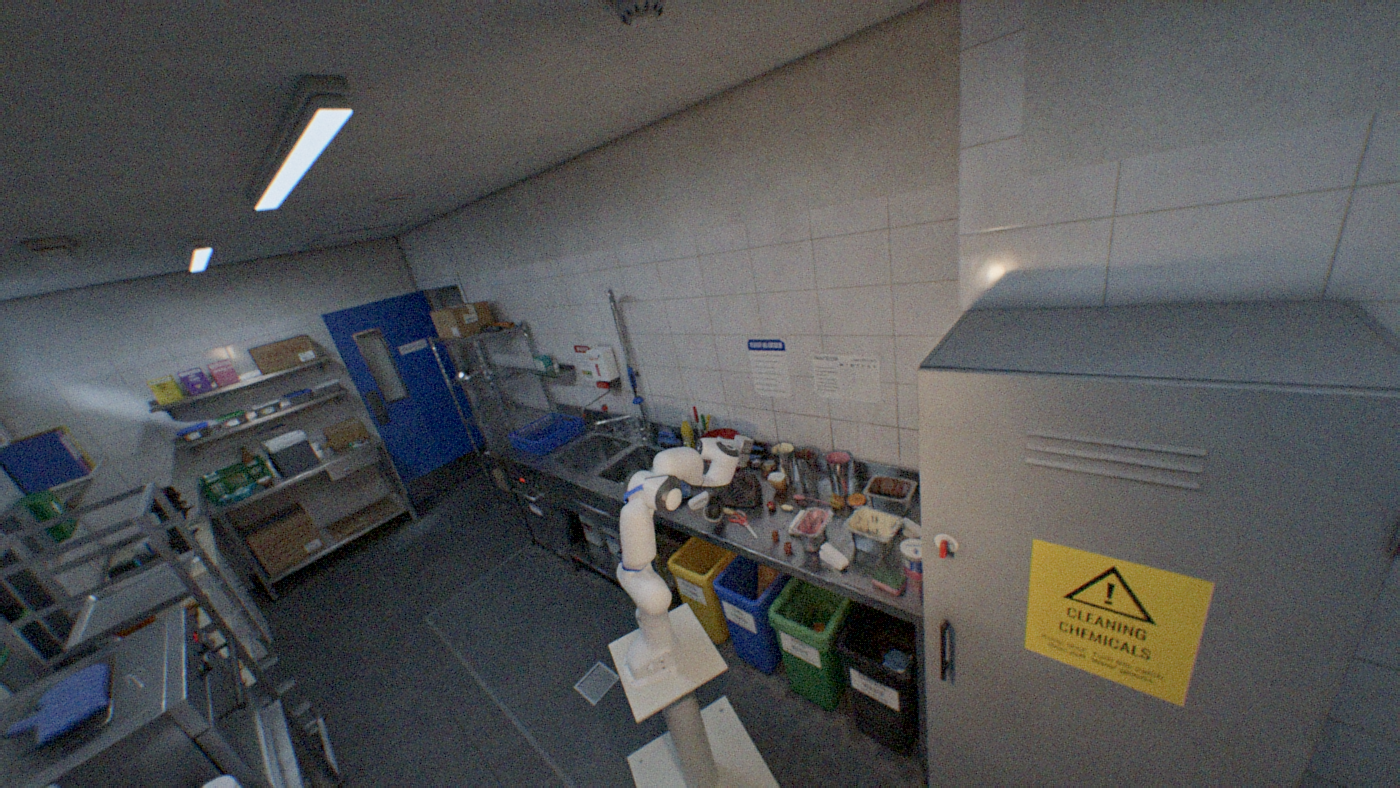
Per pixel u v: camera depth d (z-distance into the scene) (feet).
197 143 3.816
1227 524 2.357
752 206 6.427
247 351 12.757
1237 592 2.439
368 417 15.015
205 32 2.392
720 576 7.559
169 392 11.378
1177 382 2.280
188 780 3.990
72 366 10.617
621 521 4.826
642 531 4.772
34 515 8.502
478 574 11.609
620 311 9.199
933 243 5.170
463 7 2.699
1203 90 2.770
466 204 11.353
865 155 5.262
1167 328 2.839
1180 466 2.382
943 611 3.693
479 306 12.091
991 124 3.455
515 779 6.886
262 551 12.136
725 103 6.091
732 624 7.565
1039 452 2.787
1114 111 3.033
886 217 5.377
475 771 7.117
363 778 7.383
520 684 8.381
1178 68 2.797
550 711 7.772
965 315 3.866
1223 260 2.983
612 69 4.276
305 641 10.652
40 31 2.115
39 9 1.982
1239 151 2.773
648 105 5.855
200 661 4.736
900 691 5.501
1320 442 2.043
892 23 4.635
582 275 9.534
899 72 4.755
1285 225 2.771
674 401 9.220
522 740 7.415
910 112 4.829
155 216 5.838
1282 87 2.591
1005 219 3.625
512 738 7.480
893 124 4.969
